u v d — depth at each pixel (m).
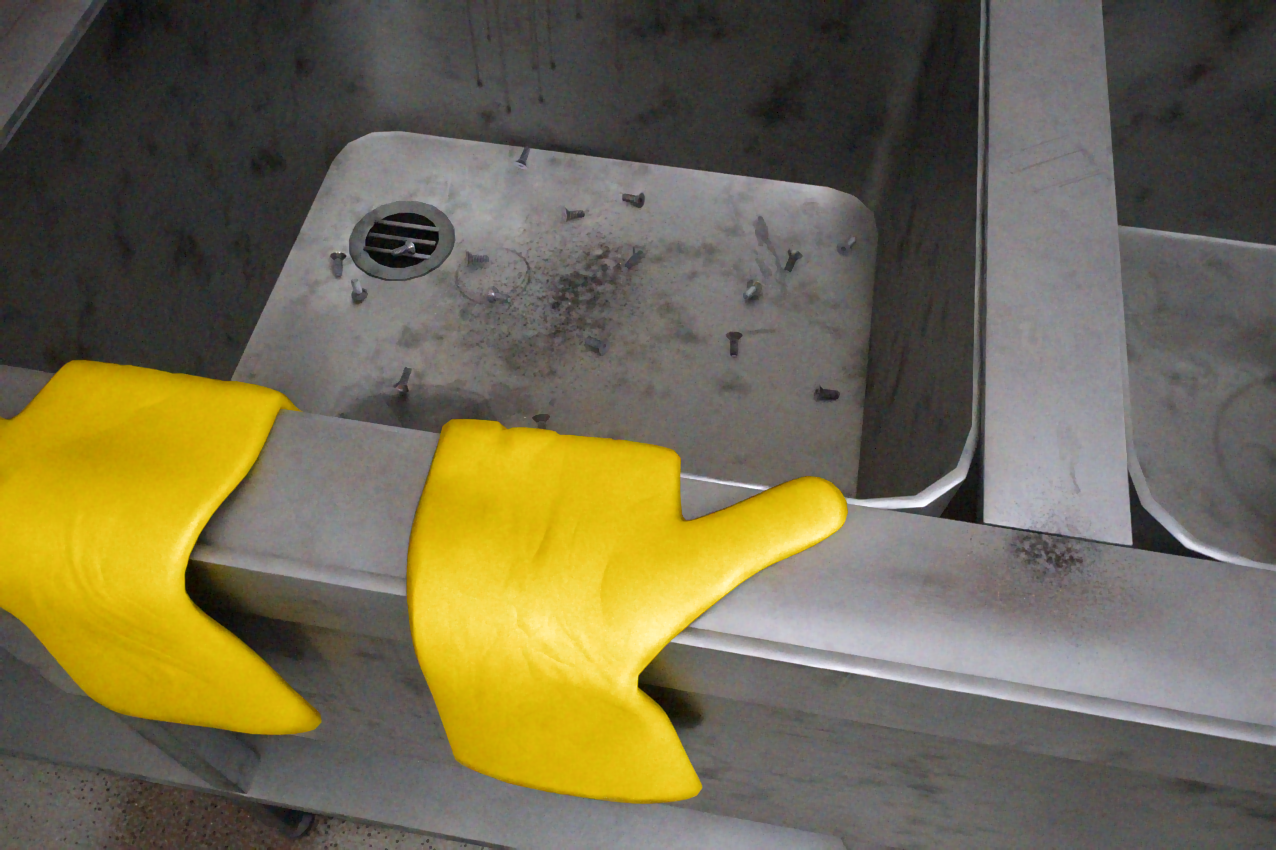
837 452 0.779
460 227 0.893
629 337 0.833
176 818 1.219
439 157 0.936
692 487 0.445
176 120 0.698
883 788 0.552
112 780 1.241
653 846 1.000
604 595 0.400
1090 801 0.509
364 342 0.830
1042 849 0.597
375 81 0.906
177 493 0.423
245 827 1.214
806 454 0.778
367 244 0.883
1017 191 0.533
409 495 0.442
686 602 0.402
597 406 0.800
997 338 0.485
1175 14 0.735
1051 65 0.583
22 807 1.225
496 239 0.886
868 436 0.749
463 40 0.858
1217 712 0.395
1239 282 0.863
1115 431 0.459
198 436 0.446
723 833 1.006
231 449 0.442
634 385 0.810
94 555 0.415
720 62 0.832
